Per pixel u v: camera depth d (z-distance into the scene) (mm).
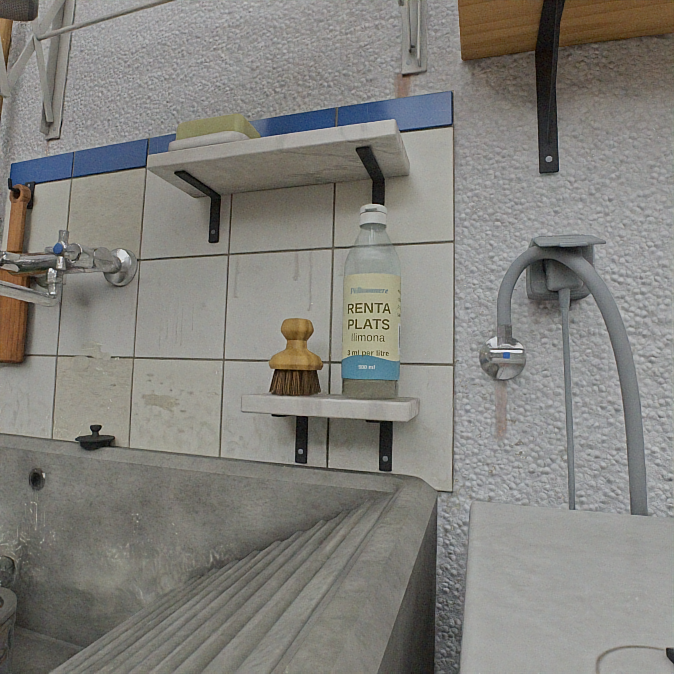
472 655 204
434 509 462
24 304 726
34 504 653
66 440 683
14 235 740
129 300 686
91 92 764
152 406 657
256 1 678
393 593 260
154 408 656
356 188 592
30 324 745
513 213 541
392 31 608
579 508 493
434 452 535
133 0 756
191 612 360
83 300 714
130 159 709
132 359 677
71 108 776
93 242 718
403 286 562
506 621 233
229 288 635
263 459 598
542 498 505
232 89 677
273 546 504
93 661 358
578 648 208
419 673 352
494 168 551
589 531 371
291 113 642
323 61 635
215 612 337
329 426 576
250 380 614
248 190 631
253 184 609
